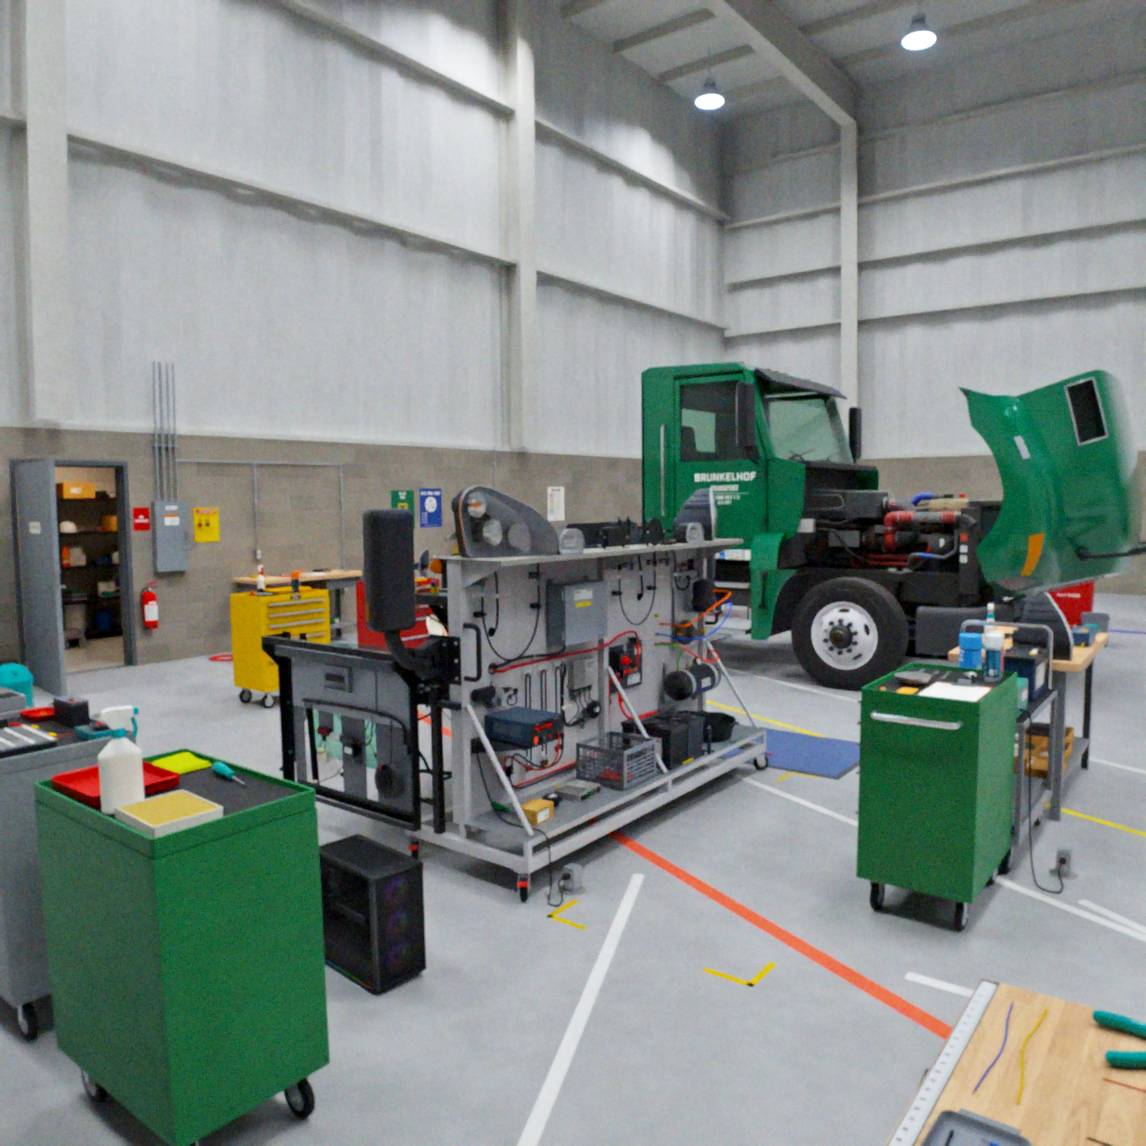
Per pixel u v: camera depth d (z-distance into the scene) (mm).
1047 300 15856
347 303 11620
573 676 4671
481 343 13648
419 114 12504
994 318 16429
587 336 15767
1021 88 15776
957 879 3384
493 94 13353
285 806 2299
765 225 19065
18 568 8488
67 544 11470
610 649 4956
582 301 15637
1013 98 15872
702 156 18806
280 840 2290
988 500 7939
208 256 10035
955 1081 1268
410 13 12276
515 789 4389
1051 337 15853
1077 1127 1158
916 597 8195
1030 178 15849
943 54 16190
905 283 17340
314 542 11247
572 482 15418
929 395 17251
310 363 11260
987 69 16135
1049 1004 1457
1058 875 3945
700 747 5013
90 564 11477
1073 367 15644
